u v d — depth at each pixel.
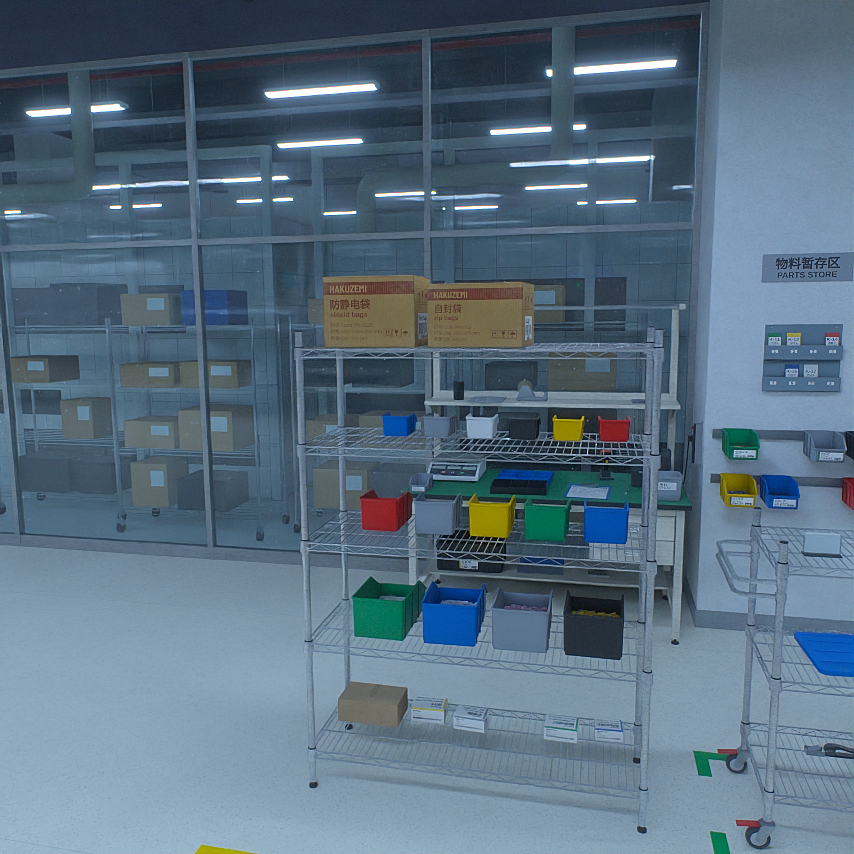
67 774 2.926
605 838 2.541
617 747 2.802
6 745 3.129
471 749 3.067
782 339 3.925
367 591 2.937
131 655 3.948
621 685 3.579
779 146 3.805
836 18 3.673
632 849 2.488
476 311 2.530
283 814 2.679
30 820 2.661
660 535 3.950
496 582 4.963
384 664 3.818
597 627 2.580
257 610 4.532
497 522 2.711
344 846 2.515
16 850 2.512
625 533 2.618
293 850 2.499
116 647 4.045
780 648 2.376
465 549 4.578
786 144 3.797
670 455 4.281
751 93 3.800
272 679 3.672
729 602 4.174
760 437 4.016
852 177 3.753
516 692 3.523
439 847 2.506
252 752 3.061
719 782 2.836
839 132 3.738
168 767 2.965
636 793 2.776
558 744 3.096
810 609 4.085
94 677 3.711
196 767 2.963
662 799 2.741
